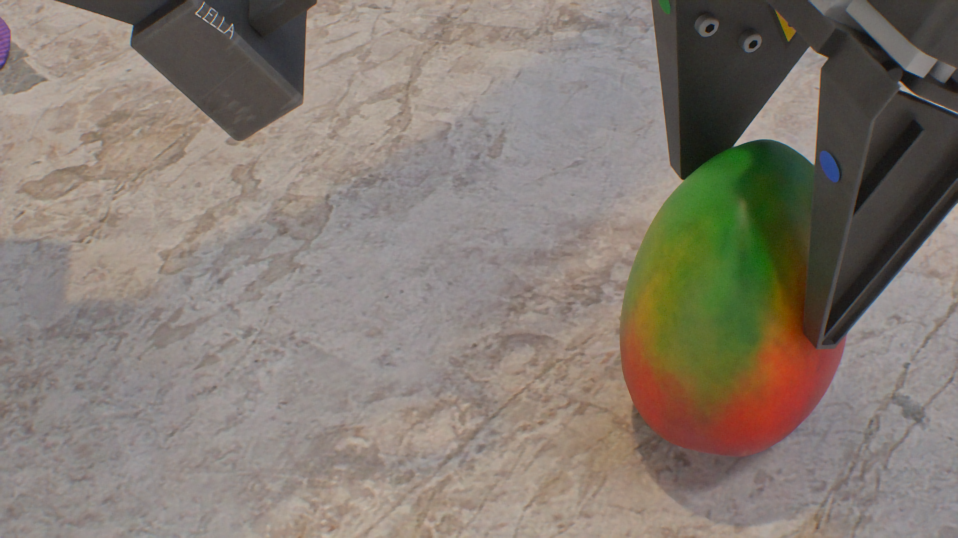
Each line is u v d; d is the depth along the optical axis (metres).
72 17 0.588
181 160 0.535
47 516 0.433
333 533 0.434
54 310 0.486
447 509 0.441
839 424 0.467
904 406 0.472
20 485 0.440
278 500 0.441
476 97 0.564
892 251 0.392
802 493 0.449
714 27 0.410
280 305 0.491
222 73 0.387
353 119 0.553
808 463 0.456
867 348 0.488
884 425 0.467
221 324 0.485
